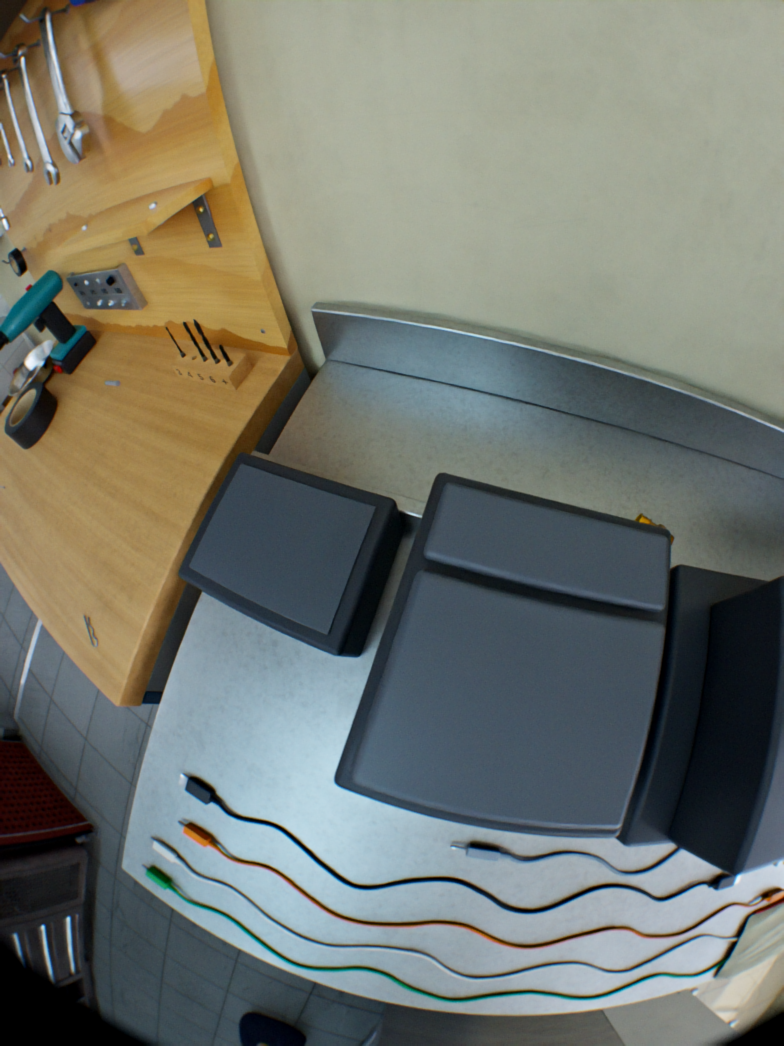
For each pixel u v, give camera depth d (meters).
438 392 0.412
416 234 0.306
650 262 0.254
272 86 0.194
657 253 0.245
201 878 0.134
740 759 0.105
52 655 0.885
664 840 0.115
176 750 0.209
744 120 0.124
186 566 0.237
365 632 0.266
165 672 0.297
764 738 0.098
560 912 0.134
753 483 0.345
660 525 0.303
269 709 0.242
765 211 0.169
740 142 0.139
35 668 0.827
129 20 0.085
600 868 0.157
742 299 0.239
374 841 0.184
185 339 0.480
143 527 0.324
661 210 0.214
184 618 0.331
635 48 0.119
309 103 0.209
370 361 0.423
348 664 0.267
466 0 0.121
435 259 0.324
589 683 0.140
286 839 0.178
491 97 0.185
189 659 0.258
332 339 0.408
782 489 0.338
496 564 0.175
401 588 0.178
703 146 0.157
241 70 0.178
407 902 0.150
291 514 0.260
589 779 0.115
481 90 0.182
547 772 0.119
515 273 0.312
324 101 0.206
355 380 0.424
